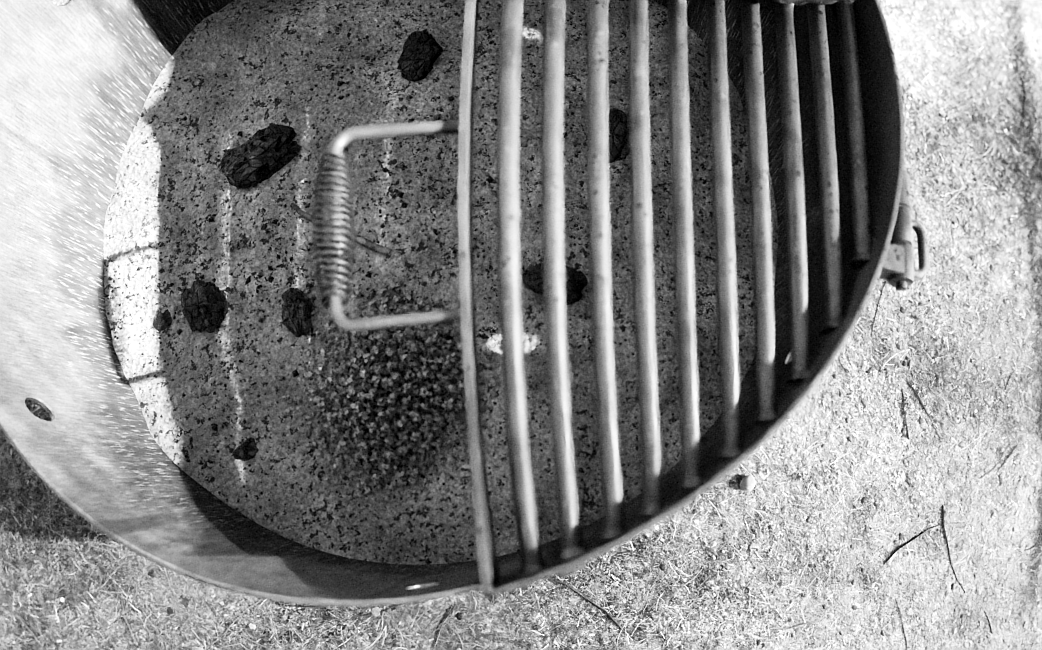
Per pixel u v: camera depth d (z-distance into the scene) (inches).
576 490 12.62
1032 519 38.70
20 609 15.58
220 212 11.65
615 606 29.07
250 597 21.44
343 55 10.99
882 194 12.46
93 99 6.45
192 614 20.32
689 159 10.59
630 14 8.56
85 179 7.87
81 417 9.54
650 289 11.47
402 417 16.51
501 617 26.94
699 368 20.29
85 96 6.13
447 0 11.48
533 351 18.19
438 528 18.84
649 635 30.32
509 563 16.74
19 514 14.44
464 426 17.88
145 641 19.47
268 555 14.16
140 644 19.37
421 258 15.43
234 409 14.27
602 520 19.90
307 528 16.93
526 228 16.50
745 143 17.74
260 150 10.85
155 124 9.00
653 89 15.62
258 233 12.59
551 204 9.91
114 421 11.05
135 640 19.17
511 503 19.38
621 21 14.09
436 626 25.77
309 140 11.99
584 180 16.51
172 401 13.13
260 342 14.11
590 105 9.30
